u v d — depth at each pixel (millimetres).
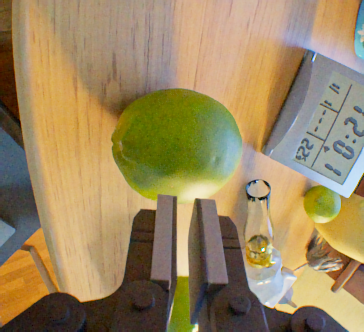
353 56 307
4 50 691
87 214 172
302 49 229
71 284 195
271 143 261
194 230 97
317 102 236
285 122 251
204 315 73
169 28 142
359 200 543
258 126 245
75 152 145
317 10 215
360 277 725
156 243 81
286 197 385
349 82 223
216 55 172
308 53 231
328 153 244
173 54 152
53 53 112
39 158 134
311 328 60
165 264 76
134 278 75
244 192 292
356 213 524
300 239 588
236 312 64
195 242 92
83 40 118
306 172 254
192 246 97
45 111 124
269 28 189
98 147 153
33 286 1209
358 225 516
